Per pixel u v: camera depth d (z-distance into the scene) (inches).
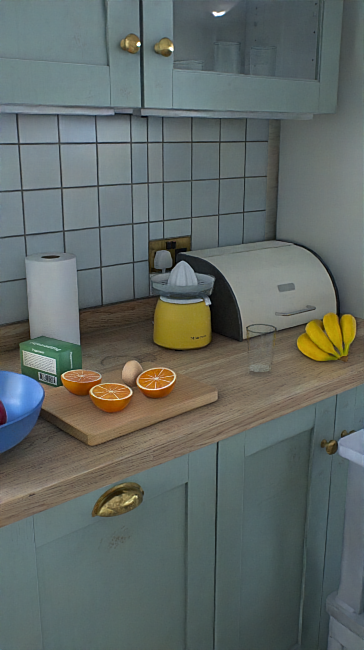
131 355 59.29
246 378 53.86
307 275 69.82
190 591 49.51
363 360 58.21
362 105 67.46
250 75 56.11
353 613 50.89
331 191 72.40
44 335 56.55
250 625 56.27
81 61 45.84
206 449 47.12
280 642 60.04
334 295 71.32
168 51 48.49
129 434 43.84
